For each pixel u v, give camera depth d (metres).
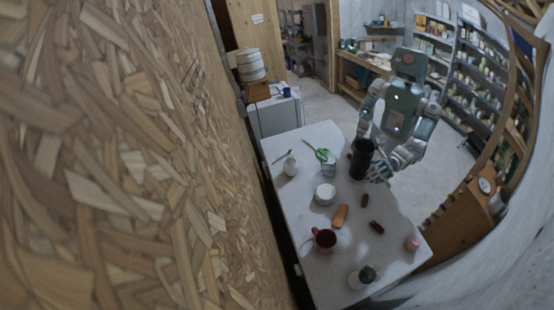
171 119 0.134
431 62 2.241
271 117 1.643
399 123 0.755
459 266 0.414
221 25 1.990
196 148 0.178
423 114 0.633
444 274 0.487
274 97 1.642
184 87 0.186
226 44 2.188
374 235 0.653
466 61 1.392
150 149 0.094
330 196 0.776
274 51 2.273
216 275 0.120
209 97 0.319
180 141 0.142
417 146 0.554
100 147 0.054
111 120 0.064
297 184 0.911
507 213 0.293
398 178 1.722
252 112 1.556
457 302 0.180
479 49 1.013
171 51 0.162
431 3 1.538
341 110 2.765
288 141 1.153
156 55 0.124
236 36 1.696
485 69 1.074
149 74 0.108
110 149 0.060
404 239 0.605
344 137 1.092
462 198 0.591
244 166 0.563
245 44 1.838
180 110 0.159
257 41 1.961
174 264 0.079
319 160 0.997
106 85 0.061
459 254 0.577
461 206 0.599
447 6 1.186
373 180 0.404
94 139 0.051
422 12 1.686
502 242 0.182
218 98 0.431
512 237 0.121
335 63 2.772
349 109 2.753
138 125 0.086
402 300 0.560
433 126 0.571
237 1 1.498
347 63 2.813
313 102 3.066
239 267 0.179
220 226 0.173
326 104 2.957
